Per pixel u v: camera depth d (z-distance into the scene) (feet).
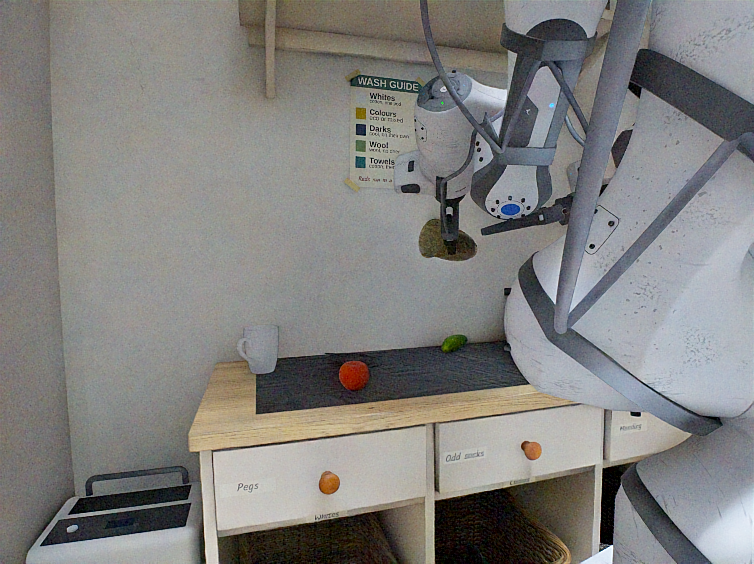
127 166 3.333
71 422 3.318
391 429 2.422
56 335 3.170
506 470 2.625
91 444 3.364
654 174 0.699
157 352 3.462
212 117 3.479
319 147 3.722
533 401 2.634
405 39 3.765
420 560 2.646
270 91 3.462
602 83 0.283
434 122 1.807
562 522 3.204
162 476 3.517
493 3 3.215
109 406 3.387
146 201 3.383
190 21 3.391
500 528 3.857
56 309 3.185
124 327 3.387
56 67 3.163
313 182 3.725
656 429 2.932
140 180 3.363
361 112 3.787
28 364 2.760
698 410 0.781
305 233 3.731
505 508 3.982
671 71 0.632
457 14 3.367
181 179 3.444
